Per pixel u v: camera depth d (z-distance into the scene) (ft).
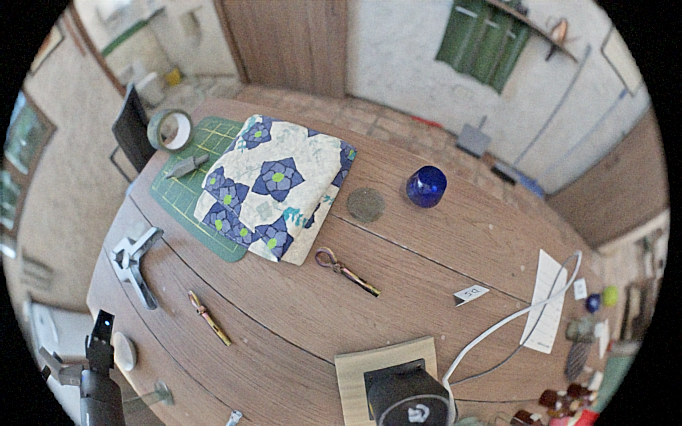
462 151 4.318
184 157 1.235
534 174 3.688
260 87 5.587
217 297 0.856
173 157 1.247
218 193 0.986
